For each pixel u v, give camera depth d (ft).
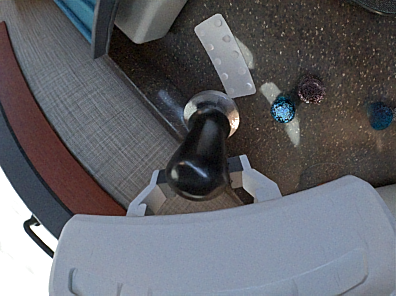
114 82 0.628
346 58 0.256
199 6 0.393
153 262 0.171
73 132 0.488
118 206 0.508
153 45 0.621
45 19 0.415
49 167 0.394
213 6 0.373
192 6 0.403
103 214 0.468
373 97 0.255
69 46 0.513
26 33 0.347
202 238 0.190
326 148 0.484
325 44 0.274
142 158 0.627
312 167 0.583
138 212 0.278
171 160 0.302
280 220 0.179
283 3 0.262
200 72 0.607
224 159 0.319
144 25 0.372
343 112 0.361
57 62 0.473
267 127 0.607
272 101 0.516
